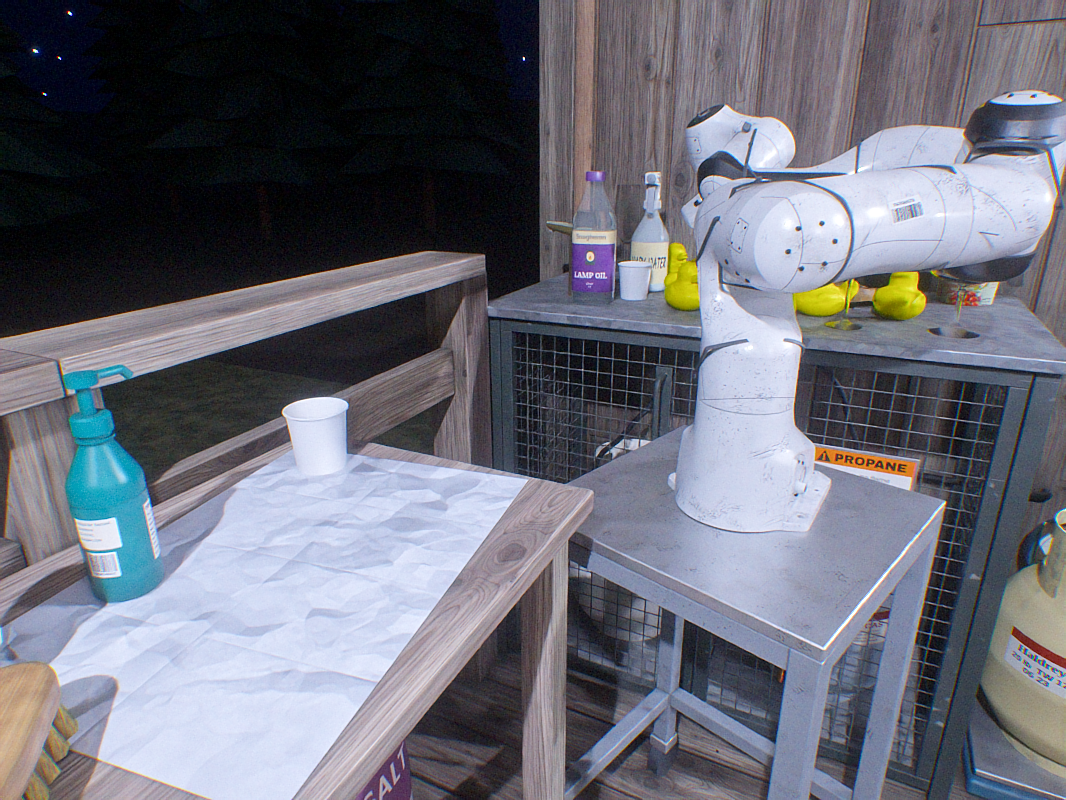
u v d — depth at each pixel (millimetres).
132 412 3297
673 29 1500
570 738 1392
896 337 1064
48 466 629
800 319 1189
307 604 525
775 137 1071
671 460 970
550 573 689
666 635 1202
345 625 501
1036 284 1345
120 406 3381
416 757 1352
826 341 1063
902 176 694
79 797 368
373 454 795
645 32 1528
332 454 739
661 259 1420
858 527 789
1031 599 1206
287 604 525
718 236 714
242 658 468
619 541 766
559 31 1593
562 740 793
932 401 1488
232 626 501
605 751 1115
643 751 1360
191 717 419
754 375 735
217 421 3168
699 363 784
